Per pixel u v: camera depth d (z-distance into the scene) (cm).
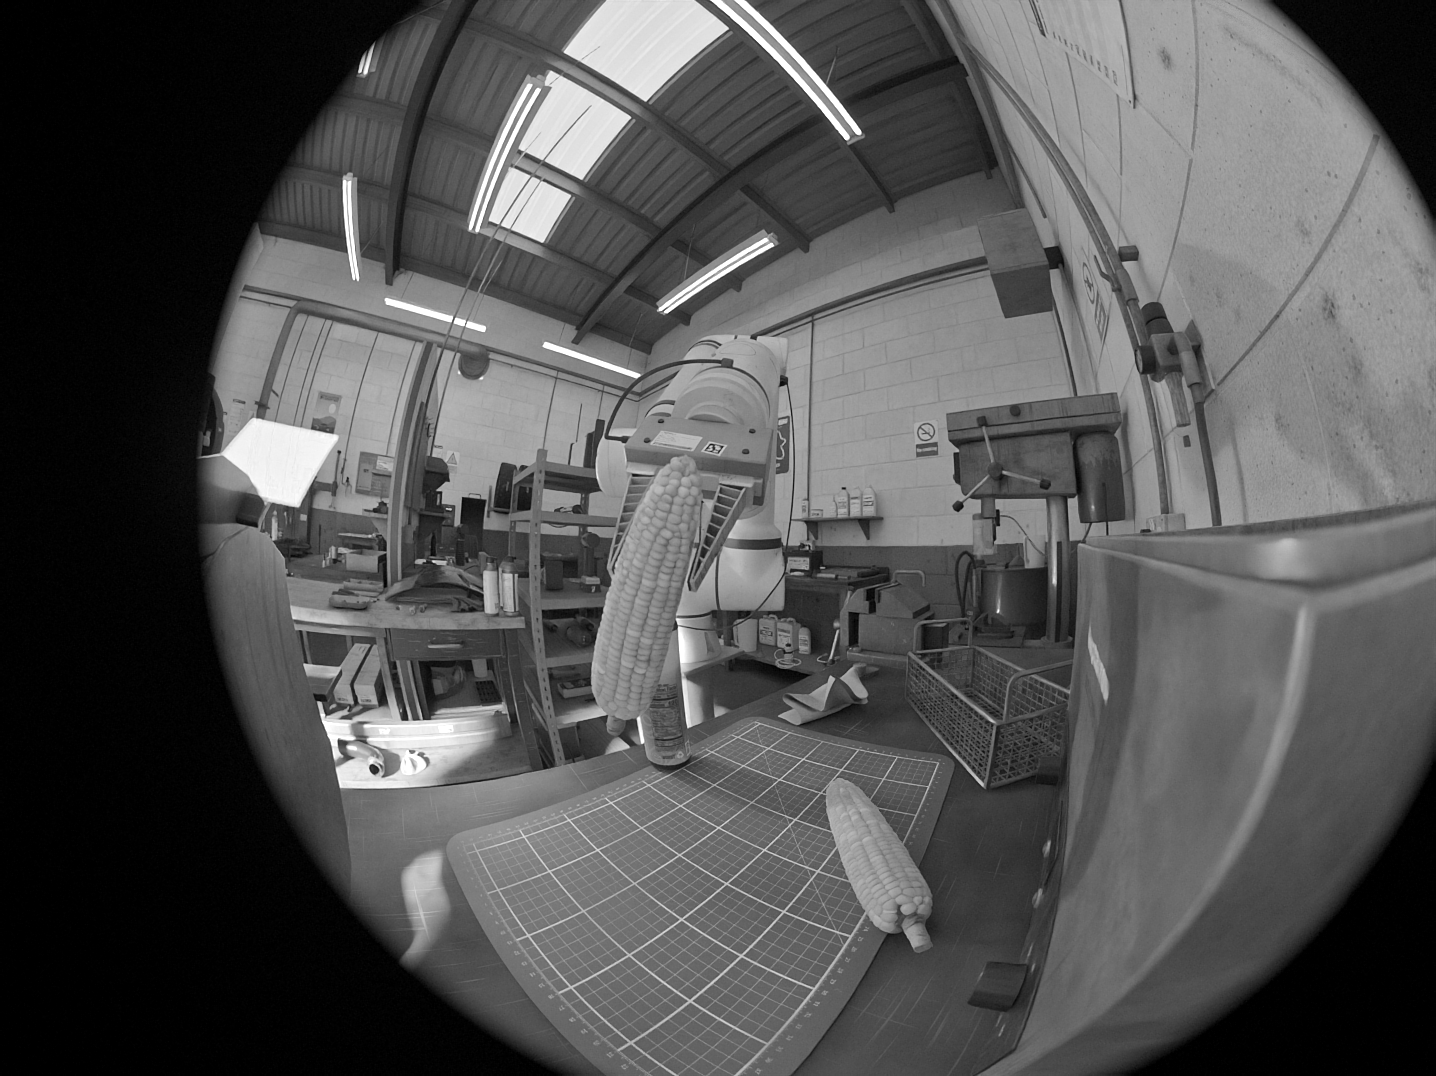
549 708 95.7
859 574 258.9
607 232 303.2
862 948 10.4
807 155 260.7
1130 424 83.9
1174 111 14.1
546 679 92.5
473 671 133.7
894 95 172.1
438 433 266.4
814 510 312.7
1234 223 16.2
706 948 9.1
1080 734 16.3
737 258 256.3
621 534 21.4
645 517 18.3
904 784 30.3
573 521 112.6
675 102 175.2
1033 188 129.0
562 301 390.8
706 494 29.5
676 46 118.9
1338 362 8.6
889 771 33.0
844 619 80.0
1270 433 21.0
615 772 27.1
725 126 212.9
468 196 161.2
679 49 121.7
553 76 96.1
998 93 97.4
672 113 184.3
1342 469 10.0
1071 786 14.8
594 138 181.5
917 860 18.9
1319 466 13.2
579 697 112.2
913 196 316.1
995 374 259.6
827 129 205.4
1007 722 28.6
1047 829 19.7
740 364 36.5
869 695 56.2
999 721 28.8
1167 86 11.8
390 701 56.1
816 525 328.3
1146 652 7.1
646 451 26.5
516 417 368.0
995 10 33.9
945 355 282.9
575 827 16.7
